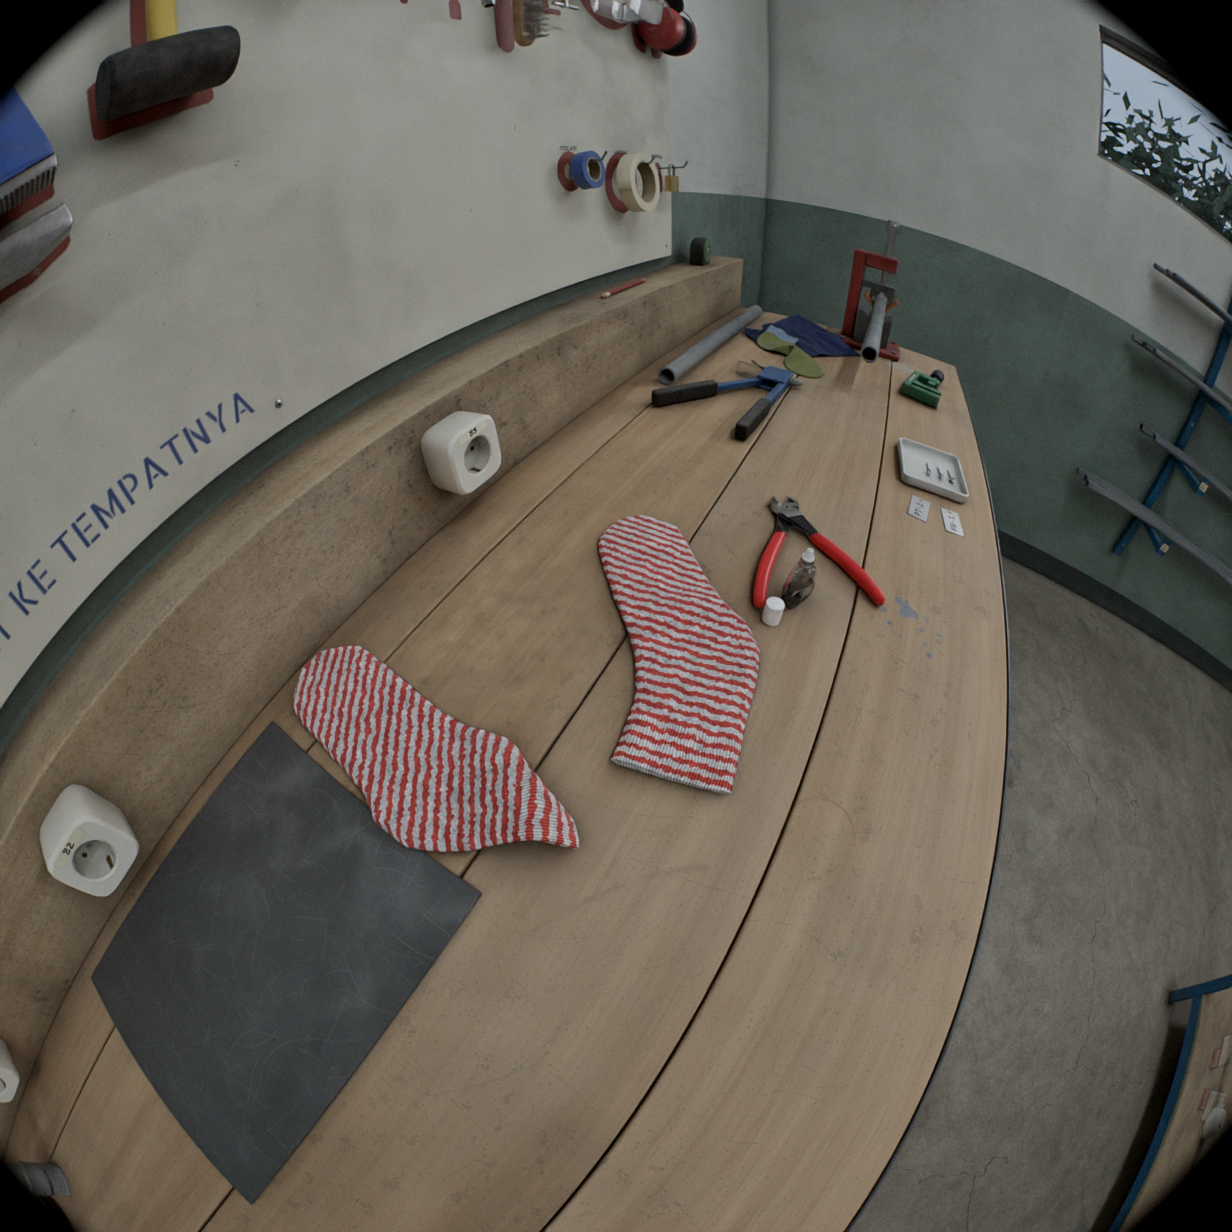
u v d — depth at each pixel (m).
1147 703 1.142
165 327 0.222
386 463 0.410
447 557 0.485
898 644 0.386
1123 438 1.012
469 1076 0.202
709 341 0.806
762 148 1.031
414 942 0.256
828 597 0.424
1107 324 0.806
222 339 0.272
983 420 1.384
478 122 0.339
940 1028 0.190
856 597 0.426
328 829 0.304
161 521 0.290
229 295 0.256
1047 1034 0.593
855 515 0.501
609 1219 0.136
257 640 0.349
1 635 0.171
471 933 0.263
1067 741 1.128
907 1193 0.424
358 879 0.282
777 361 0.814
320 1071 0.191
